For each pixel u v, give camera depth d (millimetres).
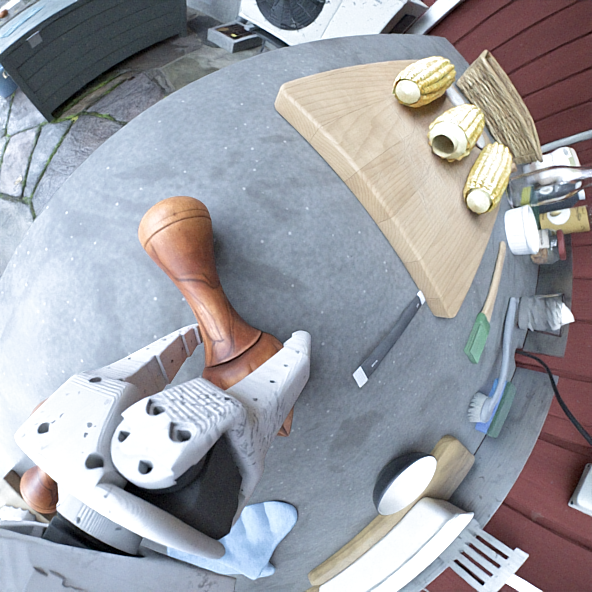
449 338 205
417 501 190
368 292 165
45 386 86
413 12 337
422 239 156
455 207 175
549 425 189
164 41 728
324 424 156
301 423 150
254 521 135
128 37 498
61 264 93
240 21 720
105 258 105
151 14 444
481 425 243
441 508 159
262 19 562
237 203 131
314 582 146
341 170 146
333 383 157
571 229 252
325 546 167
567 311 190
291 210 143
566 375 212
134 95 743
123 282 109
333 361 156
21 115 424
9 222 536
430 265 160
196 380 52
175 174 117
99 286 104
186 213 88
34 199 597
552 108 331
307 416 151
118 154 101
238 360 93
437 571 141
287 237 143
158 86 787
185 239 89
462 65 289
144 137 107
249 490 53
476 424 252
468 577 92
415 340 185
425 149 162
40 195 612
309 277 149
